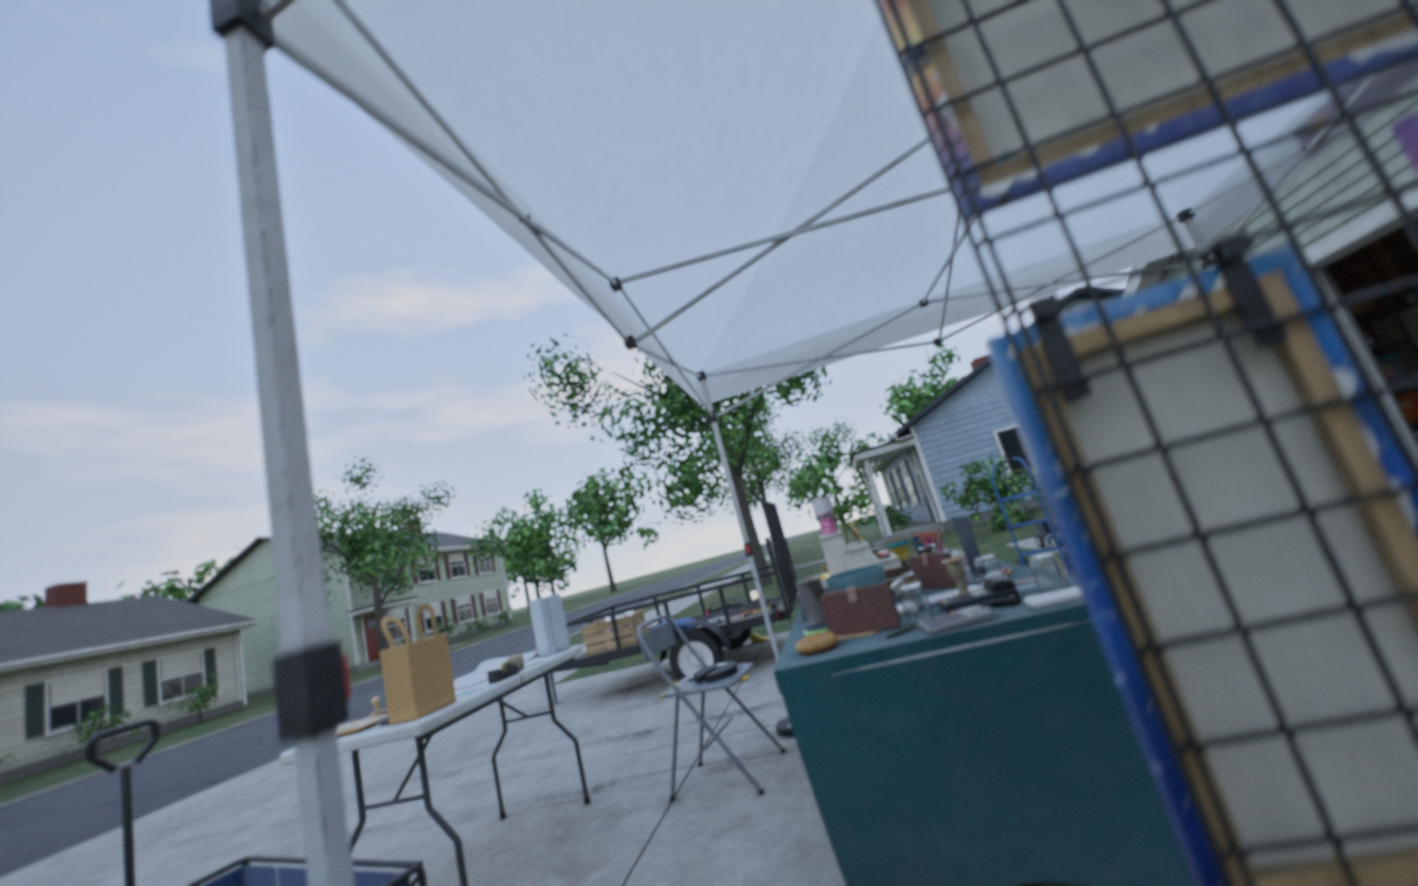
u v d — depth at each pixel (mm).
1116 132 511
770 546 4621
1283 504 455
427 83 1162
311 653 518
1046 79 549
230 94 655
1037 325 500
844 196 1902
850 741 1197
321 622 543
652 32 1373
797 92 1963
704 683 2576
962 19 579
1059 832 1142
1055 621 1120
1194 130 495
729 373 3354
